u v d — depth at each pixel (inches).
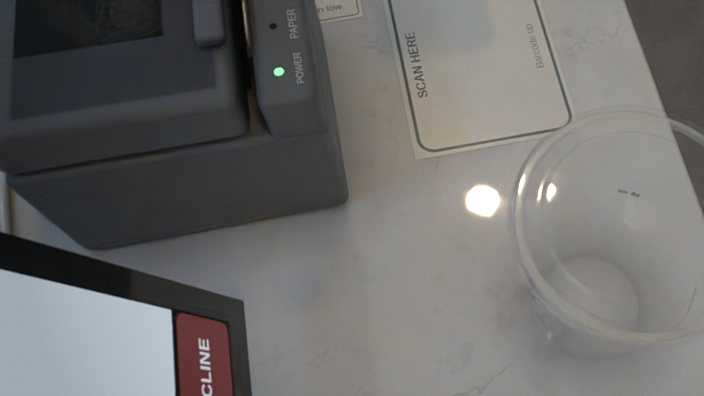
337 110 17.94
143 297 11.62
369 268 16.30
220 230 16.49
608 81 18.69
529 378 15.47
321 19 19.03
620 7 19.70
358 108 17.99
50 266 10.24
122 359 10.82
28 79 12.36
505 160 17.60
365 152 17.49
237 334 13.41
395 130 17.79
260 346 15.46
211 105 12.44
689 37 64.36
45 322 9.86
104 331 10.70
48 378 9.61
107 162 13.28
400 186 17.17
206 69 12.60
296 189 15.49
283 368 15.30
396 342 15.64
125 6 13.05
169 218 15.37
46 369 9.63
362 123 17.82
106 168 13.29
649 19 64.96
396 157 17.48
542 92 18.44
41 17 12.88
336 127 16.67
